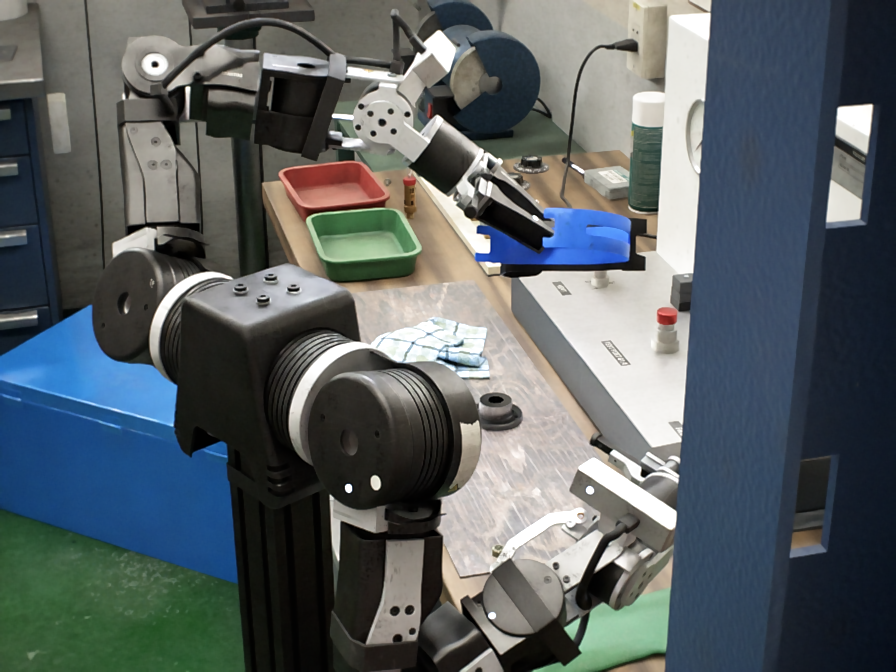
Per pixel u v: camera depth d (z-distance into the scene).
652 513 1.146
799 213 0.159
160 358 1.257
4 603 2.921
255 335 1.142
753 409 0.176
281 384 1.144
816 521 1.581
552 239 1.337
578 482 1.176
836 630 0.221
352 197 2.483
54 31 3.860
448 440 1.097
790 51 0.157
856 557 0.216
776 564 0.176
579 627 1.241
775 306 0.167
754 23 0.164
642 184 2.393
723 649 0.193
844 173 1.550
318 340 1.159
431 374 1.111
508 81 2.823
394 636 1.116
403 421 1.065
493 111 2.840
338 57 1.413
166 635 2.828
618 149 2.728
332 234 2.321
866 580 0.219
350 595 1.123
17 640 2.813
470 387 1.867
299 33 1.378
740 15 0.167
